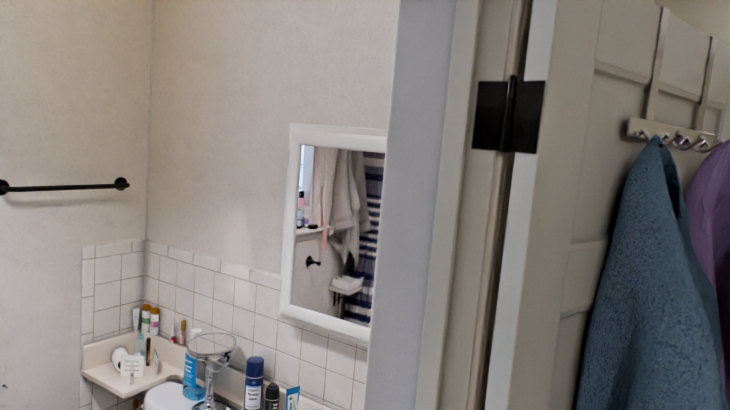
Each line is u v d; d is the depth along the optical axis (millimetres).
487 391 705
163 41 2119
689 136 949
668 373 702
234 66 1911
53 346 1980
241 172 1923
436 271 729
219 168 1985
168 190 2157
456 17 692
